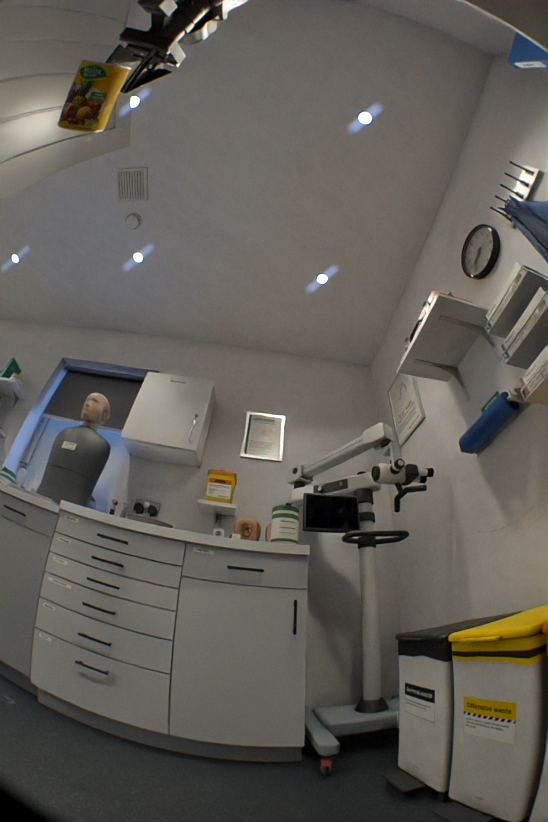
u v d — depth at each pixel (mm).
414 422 1635
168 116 1126
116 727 452
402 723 498
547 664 266
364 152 1336
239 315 2192
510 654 331
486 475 997
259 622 844
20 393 1586
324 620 1258
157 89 987
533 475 770
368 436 1370
